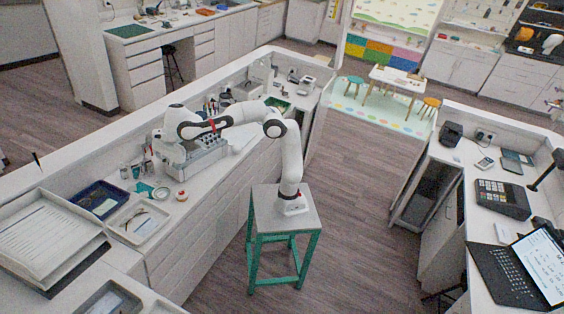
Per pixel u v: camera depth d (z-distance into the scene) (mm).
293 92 2837
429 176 3020
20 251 1178
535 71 5153
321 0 6226
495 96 5565
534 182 2188
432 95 5534
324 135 3976
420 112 4921
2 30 3861
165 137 1466
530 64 5132
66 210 1340
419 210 2706
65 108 3595
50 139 3154
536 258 1567
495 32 5418
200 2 4732
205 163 1839
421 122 4659
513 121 2542
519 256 1641
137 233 1444
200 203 1715
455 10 5564
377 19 6129
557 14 5073
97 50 3157
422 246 2605
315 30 6452
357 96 5039
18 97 3625
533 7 5025
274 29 6340
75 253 1262
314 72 2975
